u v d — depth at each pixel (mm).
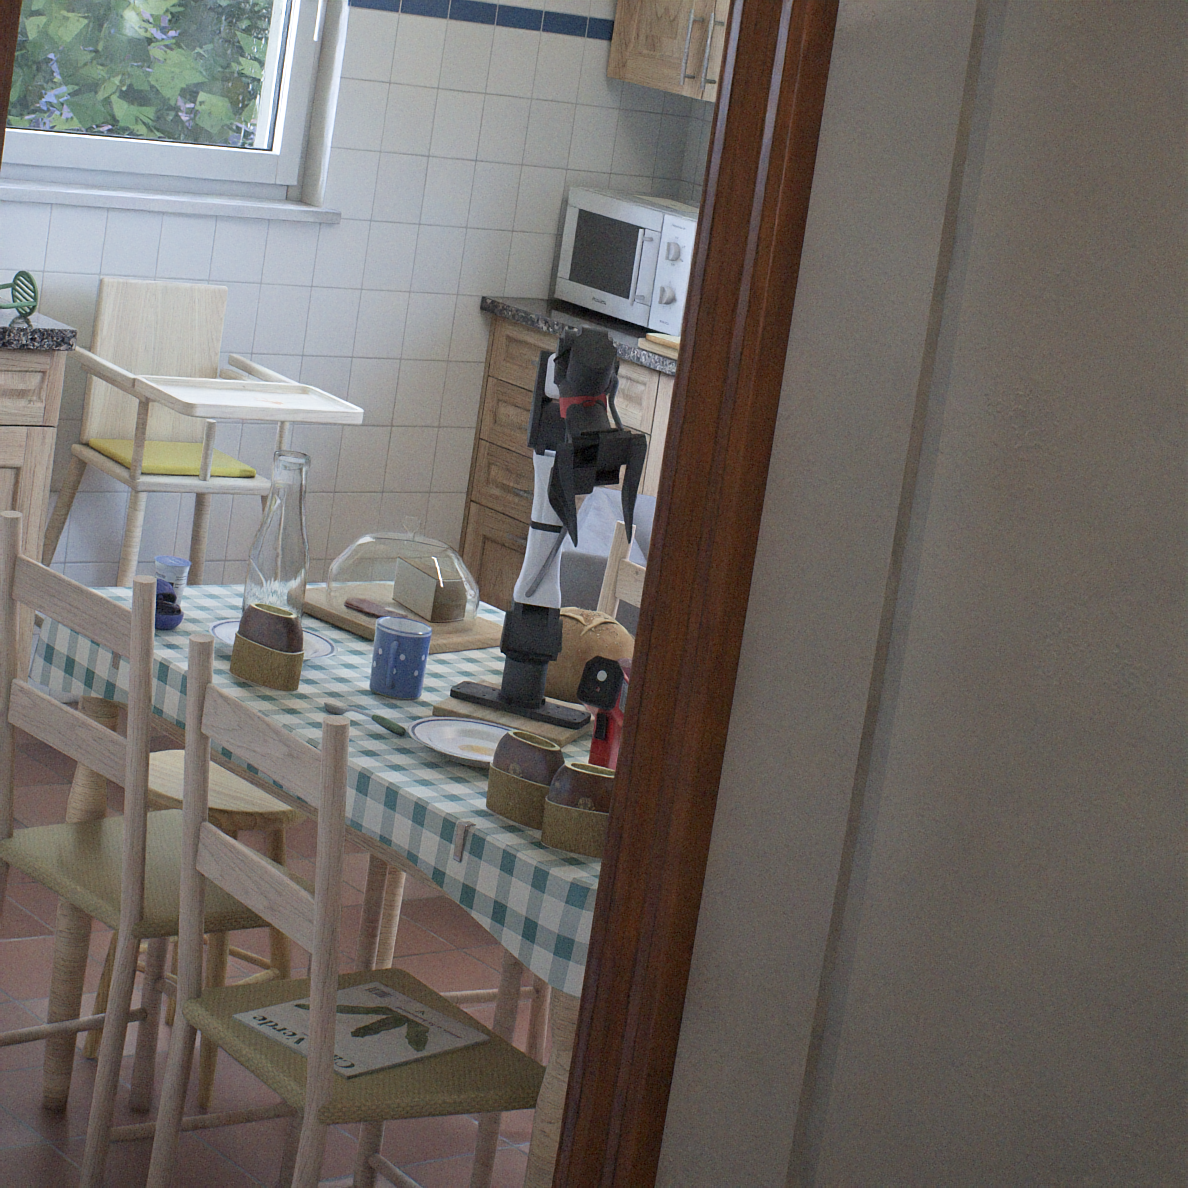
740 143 1615
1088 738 1451
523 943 3765
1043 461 1478
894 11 1561
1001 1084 1482
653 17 7521
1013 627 1489
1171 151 1426
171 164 6924
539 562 4323
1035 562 1480
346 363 7283
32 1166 4482
